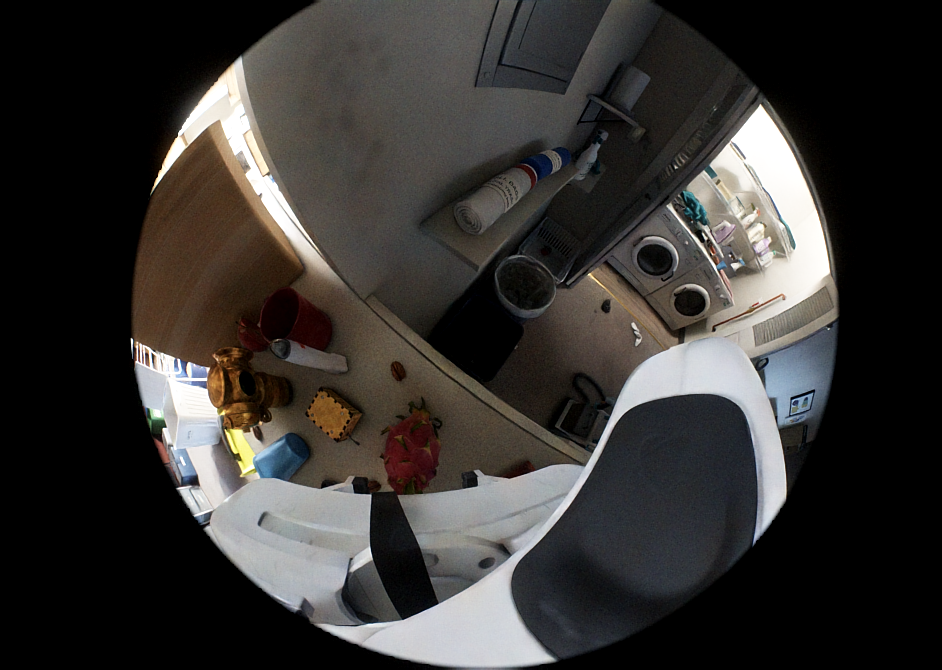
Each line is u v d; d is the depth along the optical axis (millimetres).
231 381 110
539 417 1181
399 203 239
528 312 962
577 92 330
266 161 87
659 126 525
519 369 1265
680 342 1685
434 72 109
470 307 1051
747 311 844
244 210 125
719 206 962
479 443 274
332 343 276
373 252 262
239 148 643
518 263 1127
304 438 210
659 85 328
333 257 199
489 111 219
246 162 1012
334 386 255
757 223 623
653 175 761
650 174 770
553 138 492
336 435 200
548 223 1478
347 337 286
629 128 653
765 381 602
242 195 110
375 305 314
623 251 1583
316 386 247
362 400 260
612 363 1425
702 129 341
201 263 87
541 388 1250
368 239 235
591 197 1166
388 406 266
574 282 1491
